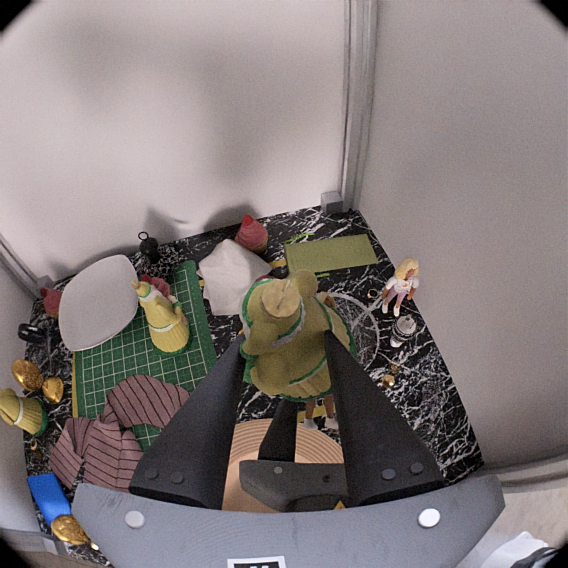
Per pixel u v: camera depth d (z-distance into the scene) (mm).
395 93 363
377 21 302
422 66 277
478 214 294
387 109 403
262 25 316
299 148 532
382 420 92
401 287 433
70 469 342
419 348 462
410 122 361
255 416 418
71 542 187
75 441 370
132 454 360
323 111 475
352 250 585
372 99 431
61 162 382
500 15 114
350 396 107
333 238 607
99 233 541
